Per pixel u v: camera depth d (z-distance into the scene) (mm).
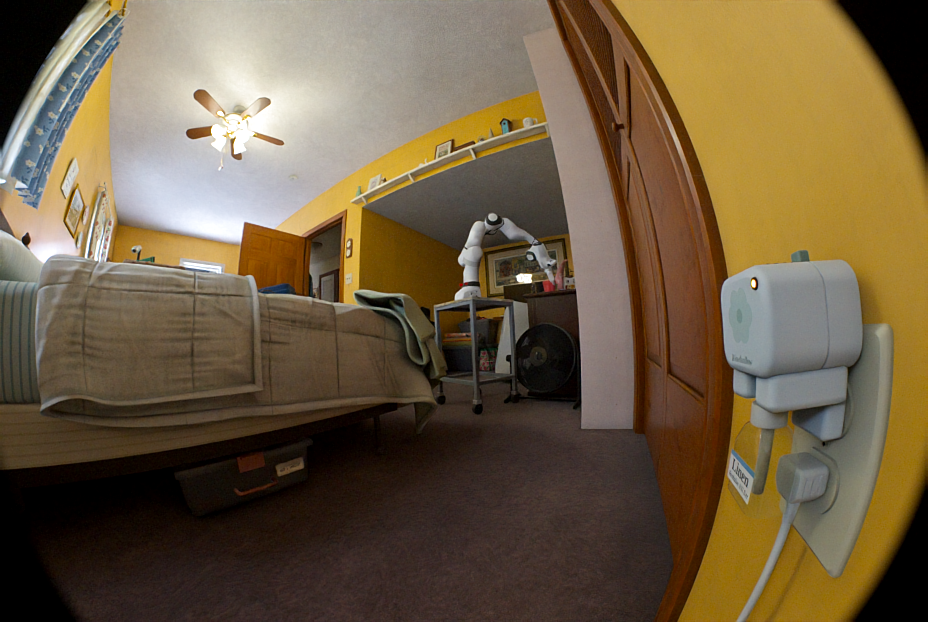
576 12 581
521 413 1605
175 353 384
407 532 550
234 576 298
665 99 204
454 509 655
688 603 156
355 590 348
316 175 3015
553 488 720
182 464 395
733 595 91
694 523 191
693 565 171
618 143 838
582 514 565
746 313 81
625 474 717
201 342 438
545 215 3487
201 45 866
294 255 3433
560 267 2275
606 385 1168
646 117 391
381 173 2838
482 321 4345
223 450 494
